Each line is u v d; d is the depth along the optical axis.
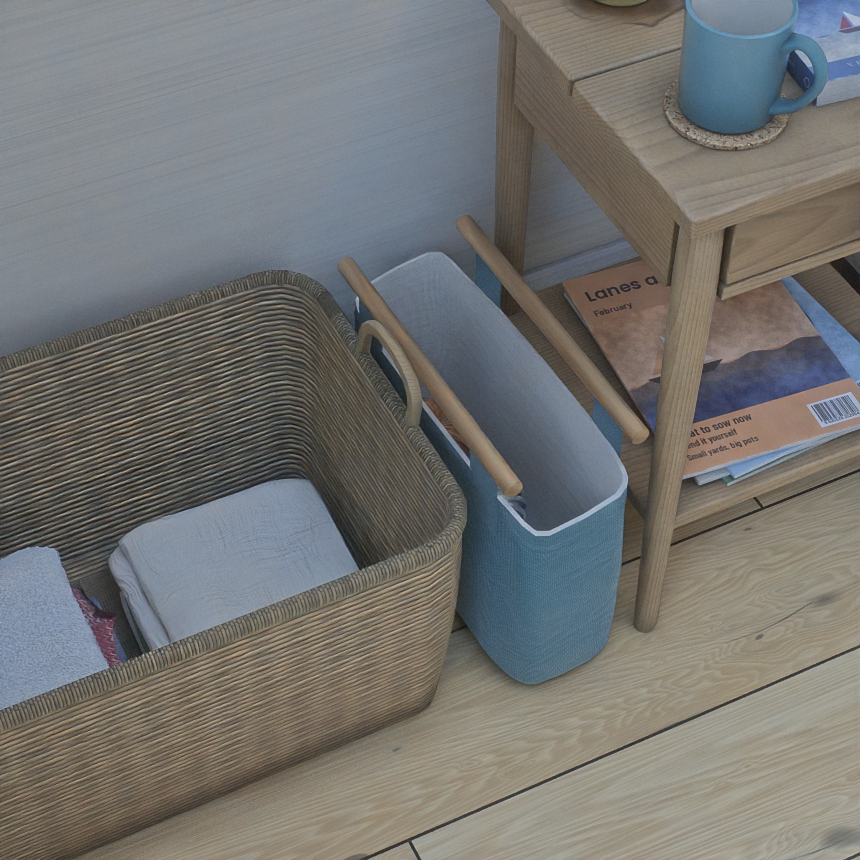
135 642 1.852
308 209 1.833
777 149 1.479
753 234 1.505
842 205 1.532
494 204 1.947
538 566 1.681
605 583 1.752
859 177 1.478
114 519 1.916
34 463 1.825
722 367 1.856
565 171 1.961
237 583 1.817
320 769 1.770
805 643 1.867
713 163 1.468
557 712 1.813
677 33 1.579
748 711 1.814
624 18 1.593
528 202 1.836
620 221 1.594
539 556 1.670
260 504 1.875
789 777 1.766
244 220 1.806
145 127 1.676
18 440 1.798
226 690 1.595
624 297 1.921
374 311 1.744
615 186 1.580
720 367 1.856
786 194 1.451
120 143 1.676
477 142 1.874
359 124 1.788
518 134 1.752
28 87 1.592
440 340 1.940
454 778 1.764
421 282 1.882
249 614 1.542
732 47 1.416
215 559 1.835
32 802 1.582
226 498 1.881
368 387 1.738
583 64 1.551
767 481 1.786
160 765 1.636
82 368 1.776
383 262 1.932
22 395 1.764
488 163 1.902
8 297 1.739
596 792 1.755
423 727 1.801
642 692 1.828
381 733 1.797
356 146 1.805
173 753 1.631
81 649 1.728
